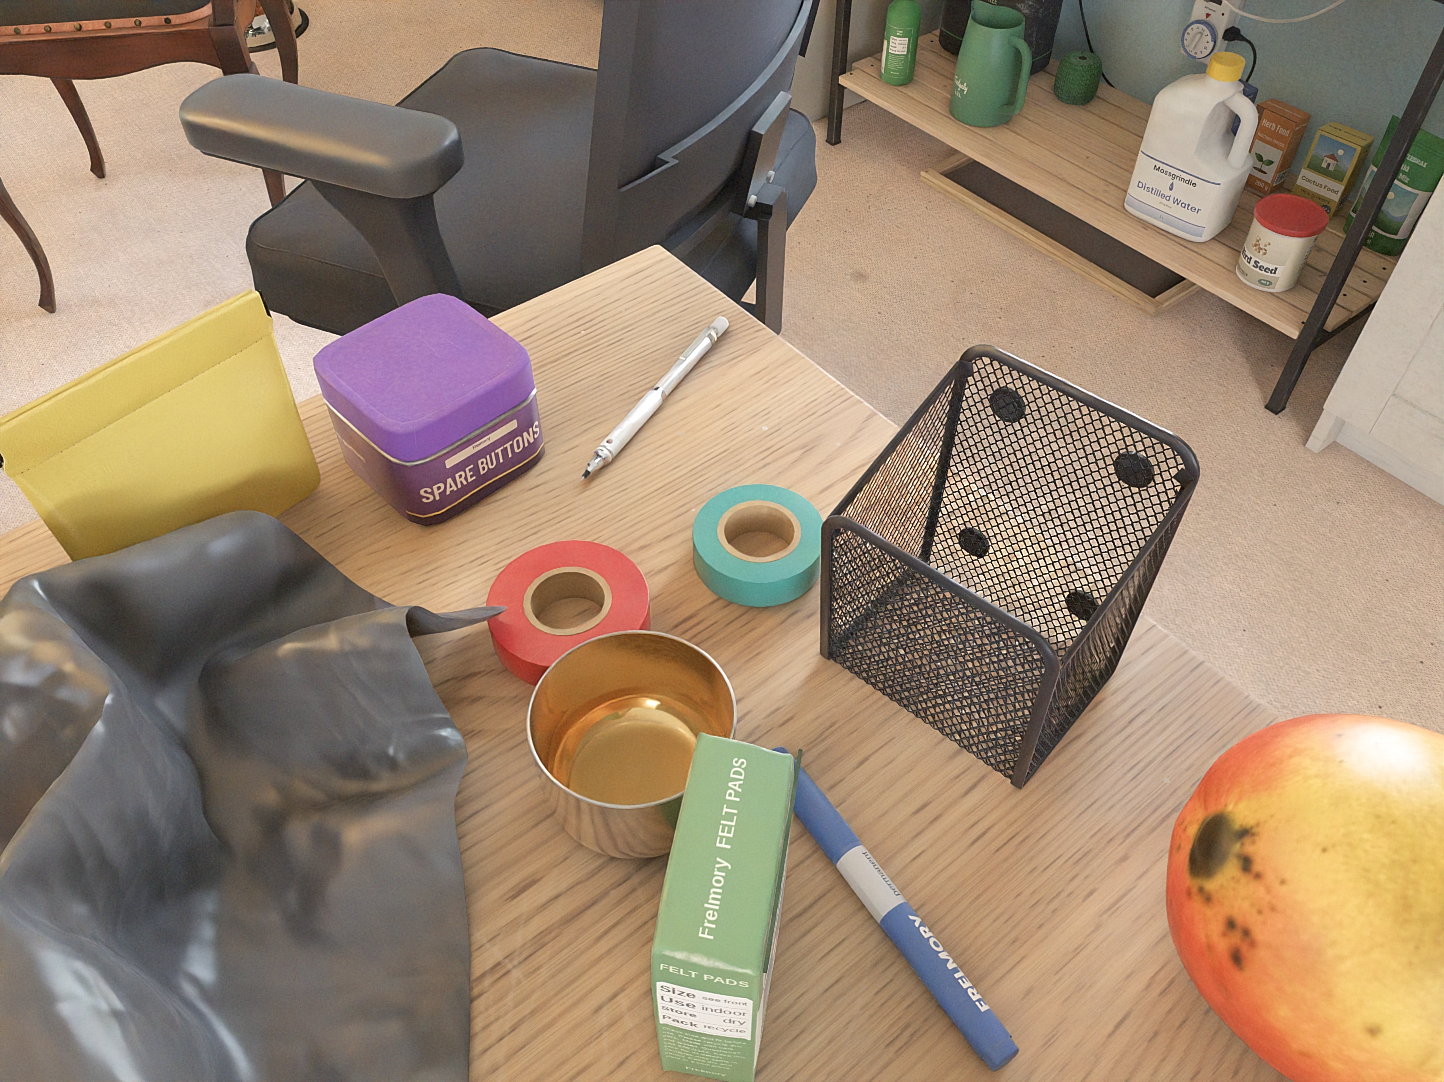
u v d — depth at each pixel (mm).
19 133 2256
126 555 456
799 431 591
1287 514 1579
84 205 2087
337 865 418
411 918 414
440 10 2614
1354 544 1543
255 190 2120
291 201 1223
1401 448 1530
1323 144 1752
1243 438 1680
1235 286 1690
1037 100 2055
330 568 517
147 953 383
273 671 455
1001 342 1826
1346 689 1389
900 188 2122
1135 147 1948
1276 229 1607
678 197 1022
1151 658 497
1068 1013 397
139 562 455
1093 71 1995
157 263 1969
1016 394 441
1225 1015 353
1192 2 1942
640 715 472
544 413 601
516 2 2641
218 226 2042
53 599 435
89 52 1594
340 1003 397
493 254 1149
